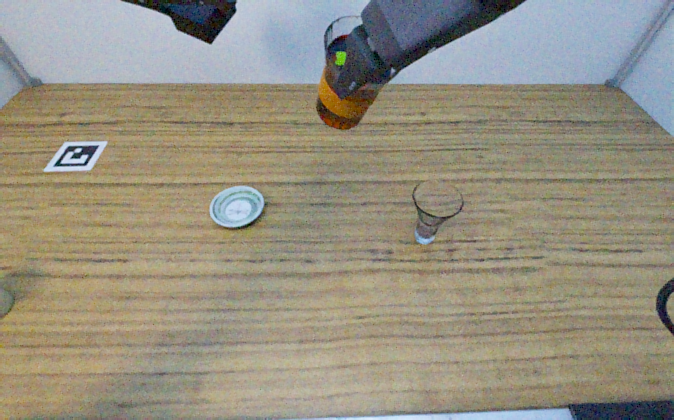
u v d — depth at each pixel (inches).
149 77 35.44
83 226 23.52
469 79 36.93
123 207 24.72
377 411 16.59
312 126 31.64
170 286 20.70
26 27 31.27
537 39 33.81
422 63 35.33
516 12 31.78
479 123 32.54
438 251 22.81
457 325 19.50
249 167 27.80
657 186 27.39
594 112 34.22
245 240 23.05
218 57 34.07
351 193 26.13
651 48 33.81
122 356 18.00
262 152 29.06
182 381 17.27
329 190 26.29
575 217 25.04
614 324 19.74
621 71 36.52
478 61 35.38
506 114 33.64
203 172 27.29
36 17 30.65
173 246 22.60
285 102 34.18
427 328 19.35
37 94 34.14
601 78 37.41
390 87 36.52
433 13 7.85
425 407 16.75
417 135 31.10
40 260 21.69
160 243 22.74
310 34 32.66
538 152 29.88
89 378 17.27
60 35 31.91
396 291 20.81
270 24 31.82
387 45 8.44
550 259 22.58
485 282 21.35
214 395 16.89
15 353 17.98
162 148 29.12
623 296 20.93
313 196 25.84
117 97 34.10
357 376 17.61
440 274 21.66
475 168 28.32
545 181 27.48
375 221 24.38
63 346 18.26
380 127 31.77
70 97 33.92
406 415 15.17
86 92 34.57
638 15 32.38
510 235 23.82
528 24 32.66
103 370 17.53
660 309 8.86
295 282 21.06
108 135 30.11
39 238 22.79
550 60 35.57
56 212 24.28
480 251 22.88
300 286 20.89
